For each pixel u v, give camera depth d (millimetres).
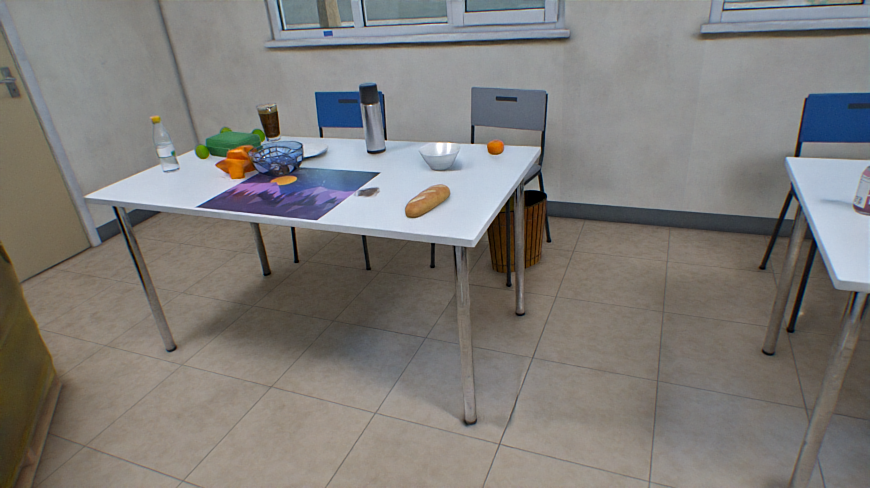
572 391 1944
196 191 1950
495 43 2909
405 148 2206
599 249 2842
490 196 1692
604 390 1936
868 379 1881
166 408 2035
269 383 2114
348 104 2950
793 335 2116
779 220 2374
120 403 2080
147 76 3599
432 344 2248
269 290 2741
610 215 3100
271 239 3272
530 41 2837
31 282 3027
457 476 1663
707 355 2055
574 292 2504
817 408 1355
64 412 2061
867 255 1218
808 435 1398
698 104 2674
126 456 1841
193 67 3748
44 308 2762
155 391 2126
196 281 2885
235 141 2228
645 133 2829
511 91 2664
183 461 1802
